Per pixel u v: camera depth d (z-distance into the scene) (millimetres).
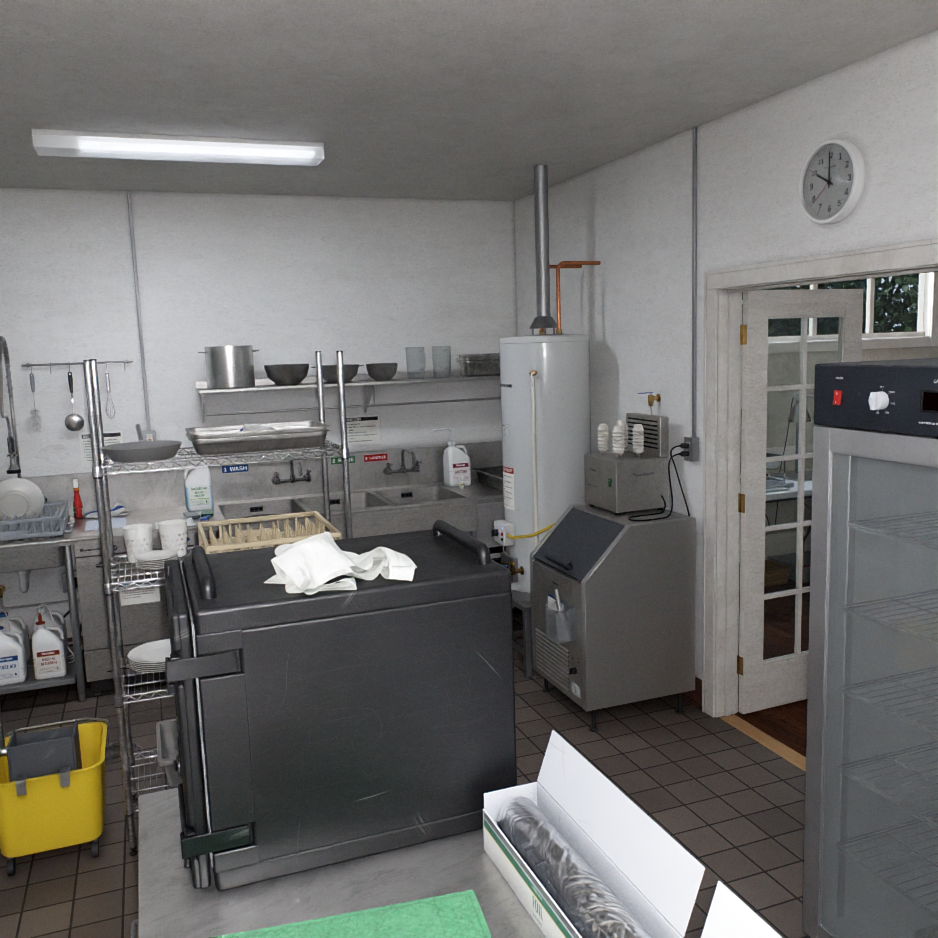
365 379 5755
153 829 1773
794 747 3920
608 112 3710
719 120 3862
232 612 1490
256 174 4776
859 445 2172
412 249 5774
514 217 5988
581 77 3199
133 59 2839
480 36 2734
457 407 6018
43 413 5116
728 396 4039
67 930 2839
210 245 5329
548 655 4421
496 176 5067
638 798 3532
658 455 4330
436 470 5988
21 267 4986
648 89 3384
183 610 1487
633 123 3916
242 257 5403
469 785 1691
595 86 3320
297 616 1531
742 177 3749
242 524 4840
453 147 4277
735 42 2871
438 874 1591
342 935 1429
